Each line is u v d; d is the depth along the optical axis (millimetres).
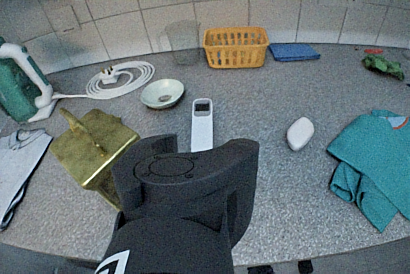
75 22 542
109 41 616
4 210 319
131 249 75
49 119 511
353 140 354
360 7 506
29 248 292
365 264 915
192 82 536
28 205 348
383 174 306
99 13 538
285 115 435
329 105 444
